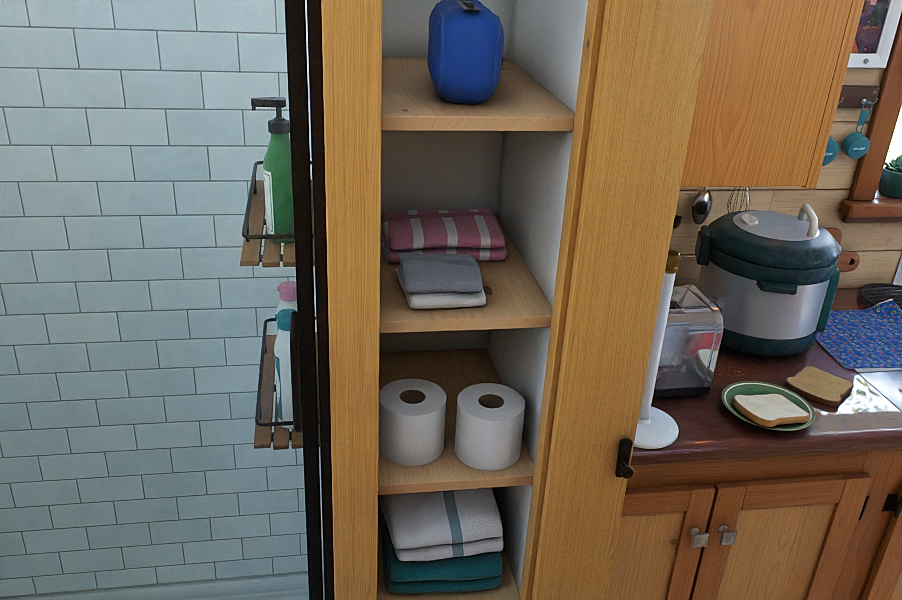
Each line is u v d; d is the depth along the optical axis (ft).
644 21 3.150
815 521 5.415
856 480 5.272
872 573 5.768
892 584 5.795
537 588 4.436
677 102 3.319
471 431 4.259
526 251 4.436
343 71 3.091
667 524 5.209
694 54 3.240
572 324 3.714
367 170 3.278
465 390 4.433
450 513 4.684
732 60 3.773
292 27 3.186
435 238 4.313
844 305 6.671
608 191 3.447
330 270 3.447
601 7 3.158
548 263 4.027
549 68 3.913
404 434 4.250
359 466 3.927
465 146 4.874
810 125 3.984
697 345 5.099
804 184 4.126
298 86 3.289
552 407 3.980
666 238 3.593
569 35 3.601
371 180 3.299
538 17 4.073
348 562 4.188
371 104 3.163
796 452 4.970
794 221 5.802
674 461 4.844
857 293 6.897
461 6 3.519
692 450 4.807
